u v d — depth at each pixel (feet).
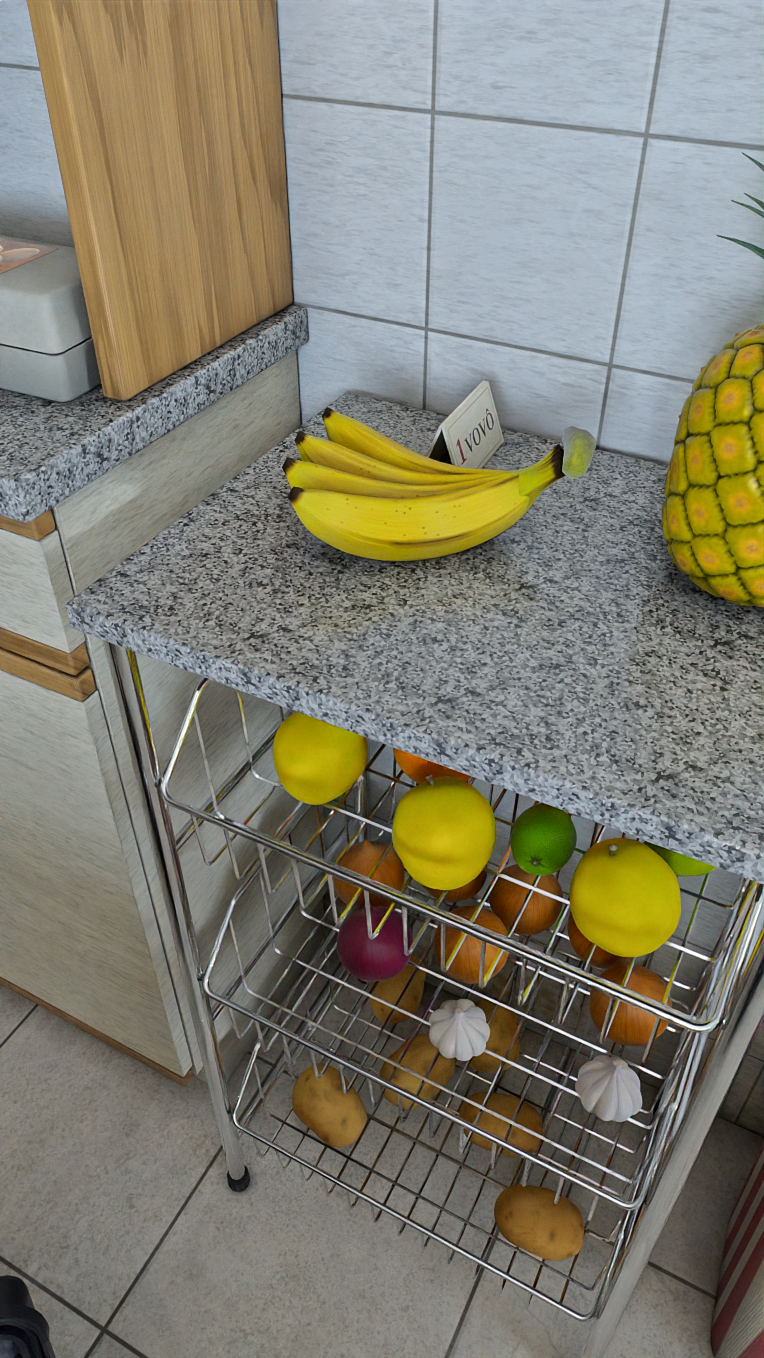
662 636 1.847
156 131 1.991
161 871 2.462
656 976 2.897
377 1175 3.747
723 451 1.691
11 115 2.728
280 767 2.436
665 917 2.075
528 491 1.980
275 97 2.297
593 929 2.096
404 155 2.275
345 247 2.482
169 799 2.255
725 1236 3.587
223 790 2.617
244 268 2.392
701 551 1.821
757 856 1.451
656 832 1.519
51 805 2.761
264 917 3.754
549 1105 3.959
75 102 1.789
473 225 2.295
